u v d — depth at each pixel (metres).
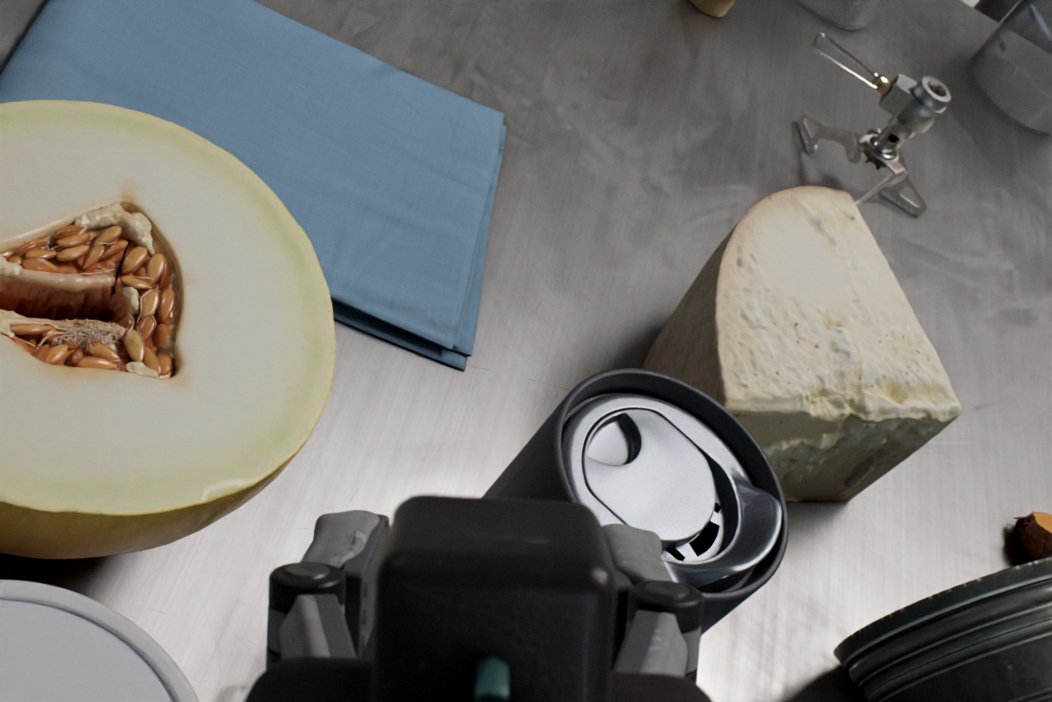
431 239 0.578
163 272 0.403
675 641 0.199
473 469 0.520
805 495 0.591
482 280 0.582
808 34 0.871
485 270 0.592
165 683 0.321
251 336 0.399
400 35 0.669
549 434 0.405
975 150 0.878
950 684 0.471
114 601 0.421
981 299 0.768
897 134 0.731
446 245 0.579
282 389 0.392
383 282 0.549
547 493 0.397
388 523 0.248
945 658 0.471
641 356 0.605
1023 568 0.469
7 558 0.414
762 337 0.527
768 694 0.518
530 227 0.624
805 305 0.549
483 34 0.703
